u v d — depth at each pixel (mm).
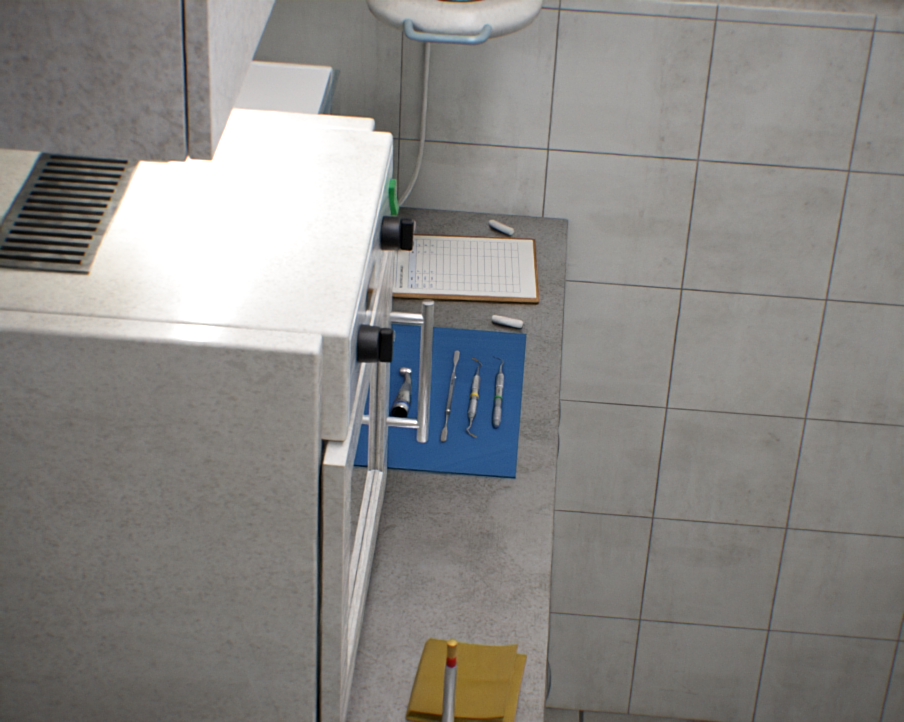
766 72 2515
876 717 3106
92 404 1548
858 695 3083
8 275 1581
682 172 2602
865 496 2871
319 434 1562
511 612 1950
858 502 2878
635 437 2842
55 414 1556
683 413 2813
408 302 2443
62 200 1684
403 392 2236
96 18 1377
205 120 1417
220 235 1652
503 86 2551
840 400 2782
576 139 2586
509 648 1883
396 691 1846
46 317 1530
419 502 2096
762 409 2800
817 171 2587
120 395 1542
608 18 2489
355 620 1822
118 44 1387
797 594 2980
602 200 2633
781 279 2681
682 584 2985
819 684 3076
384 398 1971
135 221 1665
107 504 1602
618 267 2688
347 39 2530
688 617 3020
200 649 1683
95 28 1382
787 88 2525
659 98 2545
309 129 1829
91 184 1711
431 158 2616
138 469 1580
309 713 1715
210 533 1612
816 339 2730
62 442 1571
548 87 2547
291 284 1589
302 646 1673
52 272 1588
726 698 3106
